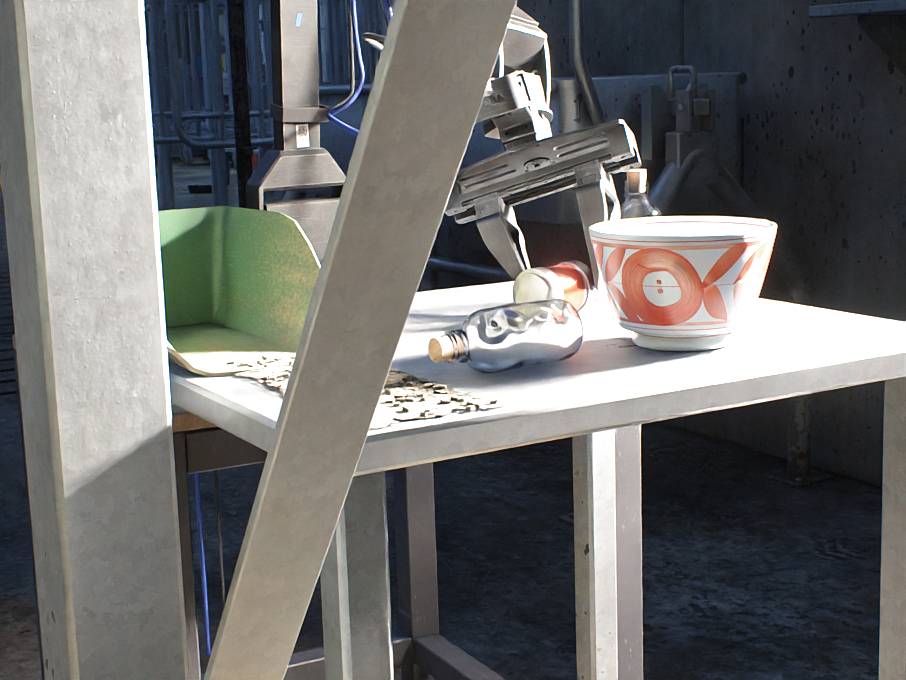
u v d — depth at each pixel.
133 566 0.842
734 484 2.922
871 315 2.824
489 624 2.220
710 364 0.896
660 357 0.923
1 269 6.826
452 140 0.490
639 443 1.382
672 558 2.492
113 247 0.811
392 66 0.455
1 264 7.036
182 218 1.085
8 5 0.781
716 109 2.835
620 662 1.408
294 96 1.407
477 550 2.567
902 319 2.757
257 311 1.047
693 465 3.071
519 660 2.080
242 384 0.882
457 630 2.200
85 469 0.820
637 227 1.006
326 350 0.539
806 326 1.015
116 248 0.812
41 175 0.786
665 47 3.265
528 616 2.248
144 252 0.820
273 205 1.408
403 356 0.954
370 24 8.348
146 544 0.845
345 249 0.505
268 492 0.586
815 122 2.893
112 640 0.842
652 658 2.072
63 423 0.810
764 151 3.028
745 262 0.912
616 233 0.918
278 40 1.392
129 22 0.798
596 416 0.814
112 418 0.824
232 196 10.772
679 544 2.564
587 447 1.301
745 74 2.893
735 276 0.912
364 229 0.502
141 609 0.849
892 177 2.737
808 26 2.879
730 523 2.673
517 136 1.084
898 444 0.981
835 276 2.894
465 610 2.281
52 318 0.799
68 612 0.829
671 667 2.039
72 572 0.825
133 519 0.839
